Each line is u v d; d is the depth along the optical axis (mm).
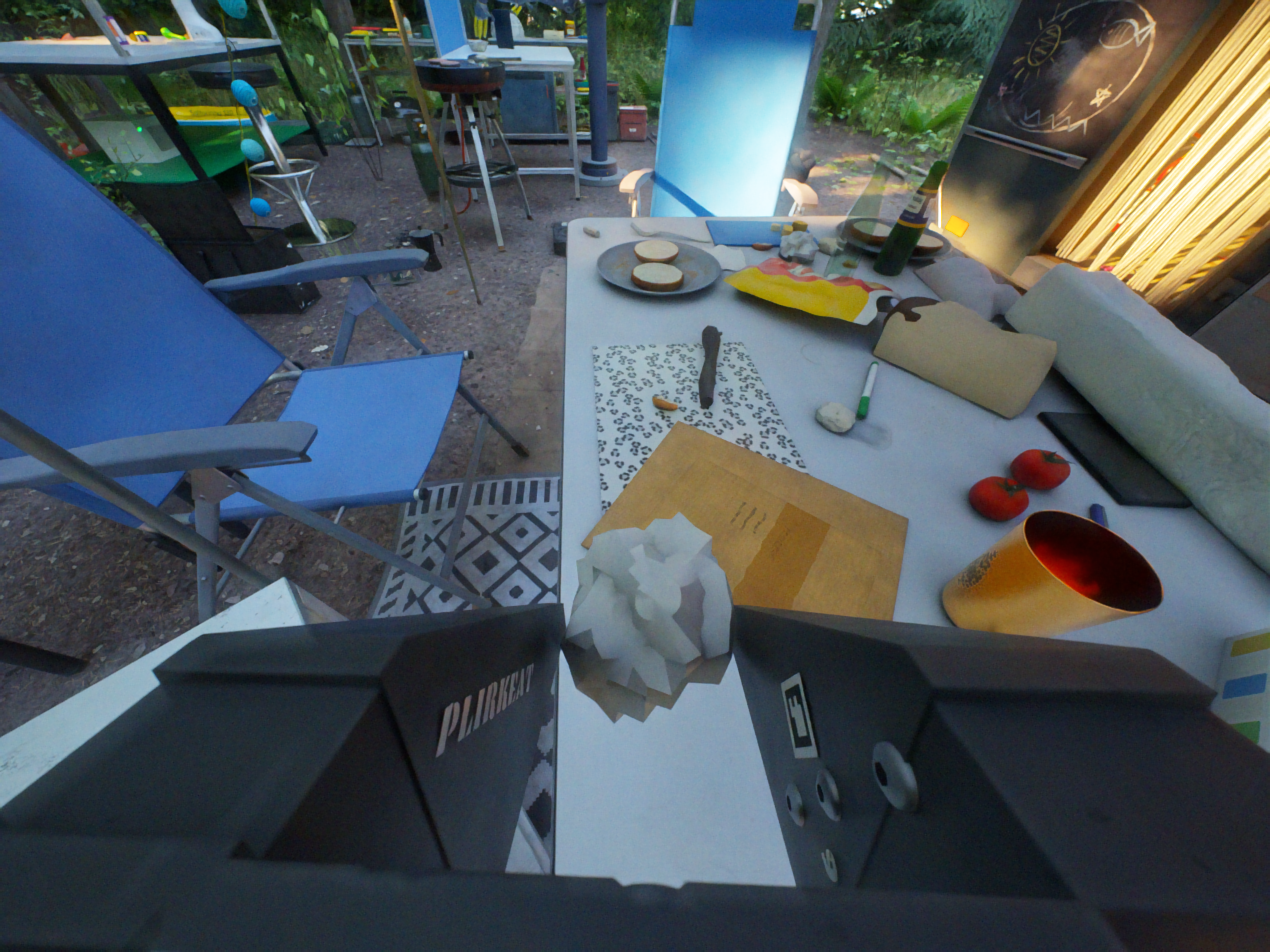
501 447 1416
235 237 1718
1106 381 511
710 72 1459
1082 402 561
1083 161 1400
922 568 387
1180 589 378
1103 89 1340
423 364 994
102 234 735
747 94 1472
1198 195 1201
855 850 51
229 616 331
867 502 431
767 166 1564
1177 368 448
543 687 103
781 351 630
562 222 2661
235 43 2945
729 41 1414
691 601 107
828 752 59
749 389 560
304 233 2632
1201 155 1184
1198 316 1170
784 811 77
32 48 2386
